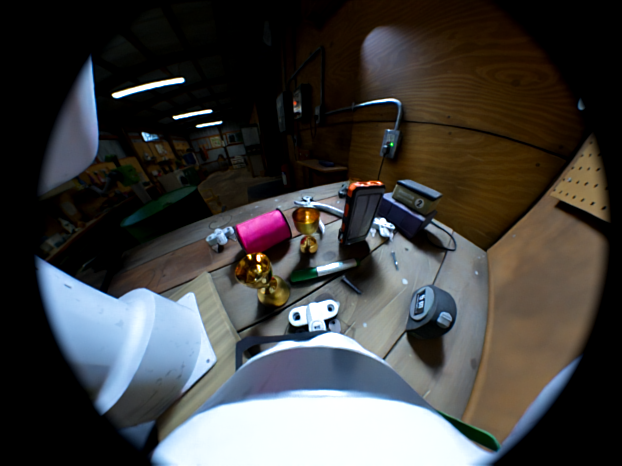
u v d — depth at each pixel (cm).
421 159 35.9
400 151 41.4
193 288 14.4
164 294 13.7
